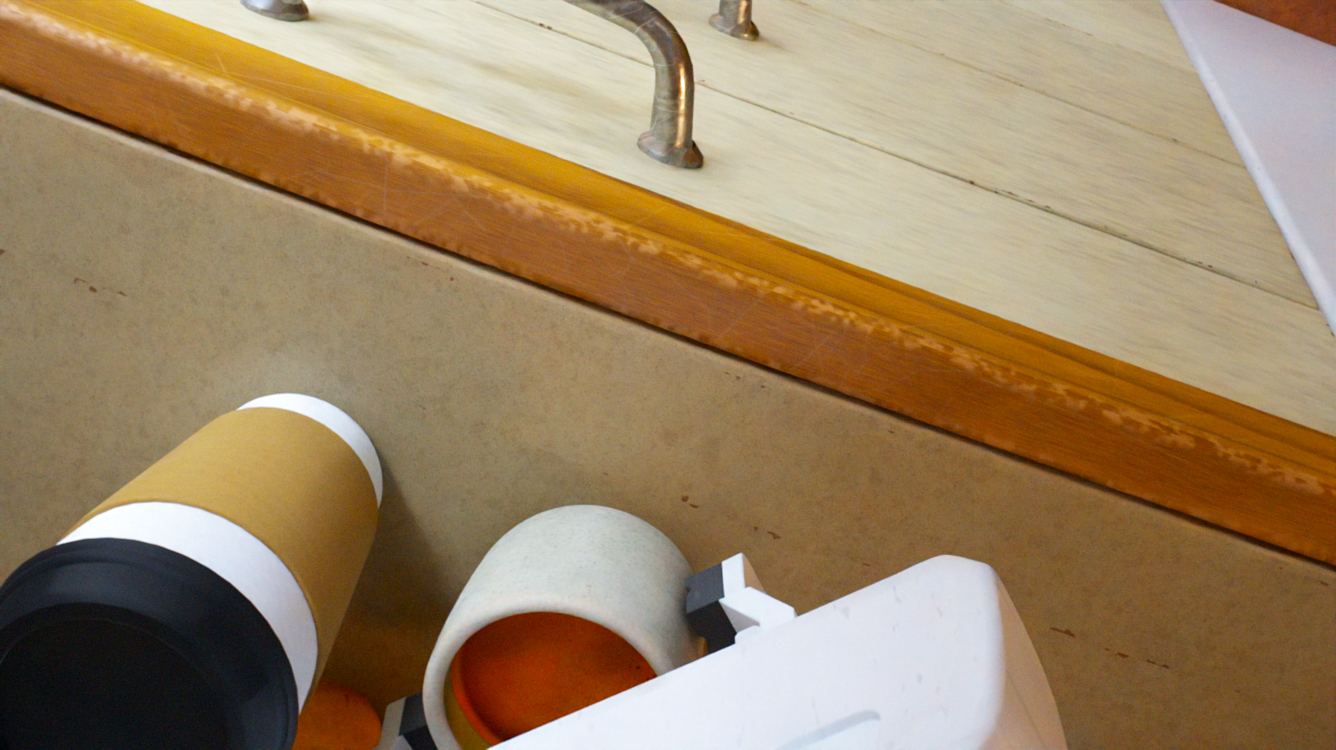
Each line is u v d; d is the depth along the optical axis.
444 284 0.409
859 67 0.687
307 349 0.416
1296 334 0.568
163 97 0.400
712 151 0.535
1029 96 0.740
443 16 0.565
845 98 0.640
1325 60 1.111
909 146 0.612
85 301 0.417
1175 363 0.504
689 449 0.416
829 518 0.419
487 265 0.411
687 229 0.417
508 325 0.410
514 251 0.405
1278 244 0.661
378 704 0.443
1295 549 0.414
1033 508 0.414
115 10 0.417
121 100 0.401
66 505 0.433
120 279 0.414
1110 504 0.413
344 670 0.441
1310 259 0.668
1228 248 0.633
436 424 0.419
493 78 0.527
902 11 0.805
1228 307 0.570
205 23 0.485
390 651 0.438
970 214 0.566
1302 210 0.731
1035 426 0.408
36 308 0.418
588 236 0.403
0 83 0.407
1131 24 0.977
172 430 0.425
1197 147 0.761
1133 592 0.419
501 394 0.416
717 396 0.412
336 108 0.410
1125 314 0.529
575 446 0.418
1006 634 0.314
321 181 0.403
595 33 0.606
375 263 0.408
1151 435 0.407
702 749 0.318
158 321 0.417
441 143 0.413
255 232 0.408
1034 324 0.494
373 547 0.430
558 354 0.412
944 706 0.291
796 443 0.414
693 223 0.422
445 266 0.407
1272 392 0.510
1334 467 0.419
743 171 0.528
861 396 0.410
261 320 0.415
